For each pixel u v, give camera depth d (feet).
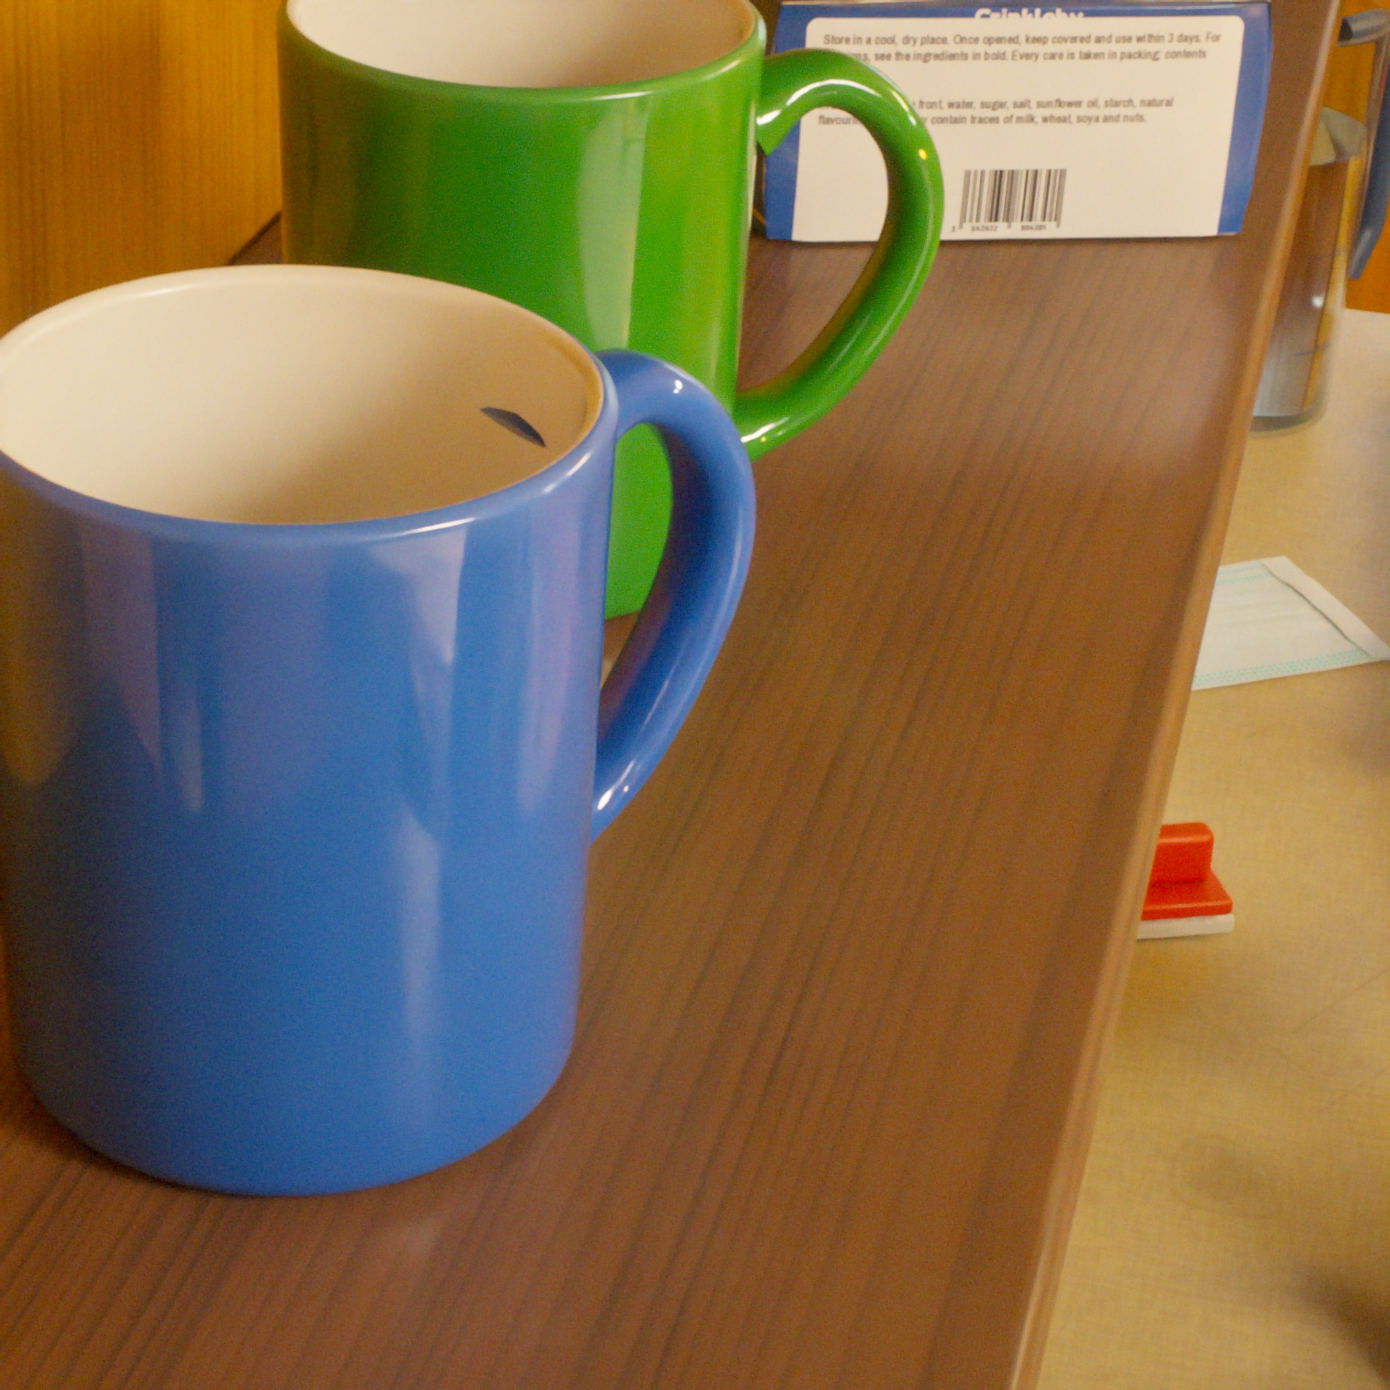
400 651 1.210
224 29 2.176
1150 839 1.622
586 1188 1.348
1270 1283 3.334
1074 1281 3.326
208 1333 1.261
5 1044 1.424
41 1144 1.362
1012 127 2.266
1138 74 2.260
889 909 1.542
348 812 1.237
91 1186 1.339
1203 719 4.364
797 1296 1.292
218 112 2.188
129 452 1.402
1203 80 2.269
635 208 1.657
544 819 1.301
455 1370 1.247
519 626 1.240
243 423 1.423
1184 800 4.176
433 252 1.660
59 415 1.362
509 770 1.269
